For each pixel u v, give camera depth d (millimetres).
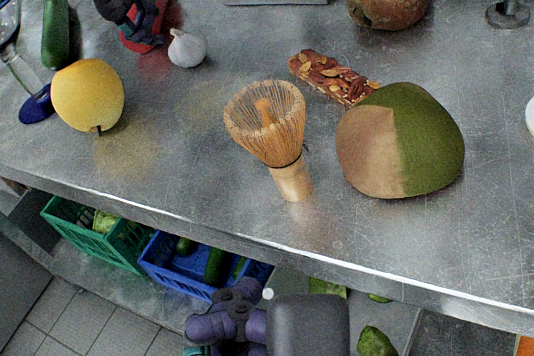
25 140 613
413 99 362
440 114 356
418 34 502
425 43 489
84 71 506
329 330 76
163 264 1271
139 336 1418
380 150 354
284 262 400
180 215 436
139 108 572
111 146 539
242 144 341
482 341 923
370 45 514
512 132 381
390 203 375
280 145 361
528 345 747
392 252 346
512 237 323
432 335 966
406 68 472
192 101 546
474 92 423
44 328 1546
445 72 452
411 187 357
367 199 384
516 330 310
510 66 430
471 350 919
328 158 426
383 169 354
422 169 347
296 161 372
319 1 596
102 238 1168
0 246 1474
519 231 324
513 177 353
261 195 422
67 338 1491
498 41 457
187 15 695
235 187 438
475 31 477
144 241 1282
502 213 337
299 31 574
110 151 534
